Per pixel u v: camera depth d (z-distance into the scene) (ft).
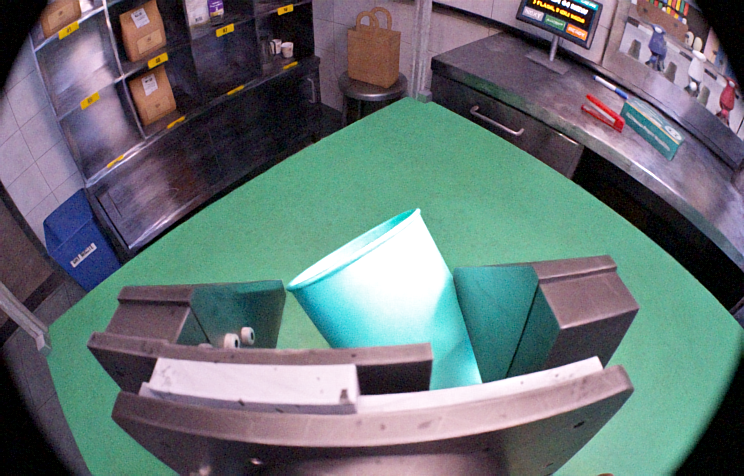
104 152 3.787
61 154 3.747
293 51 5.475
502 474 0.173
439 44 4.673
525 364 0.276
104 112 4.053
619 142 2.291
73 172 4.083
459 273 0.522
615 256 1.924
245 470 0.182
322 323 0.517
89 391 1.268
